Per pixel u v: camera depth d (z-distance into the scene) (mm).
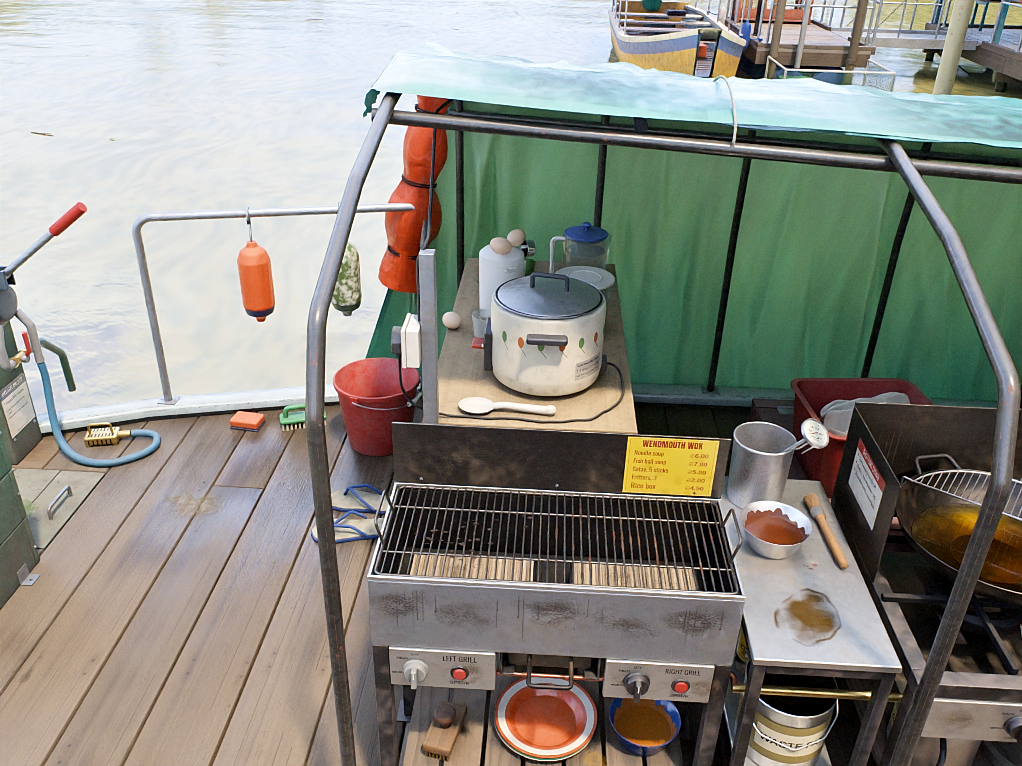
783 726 1493
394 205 2752
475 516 1628
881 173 2681
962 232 2801
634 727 1681
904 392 2241
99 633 2068
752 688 1396
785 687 1456
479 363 2140
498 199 2800
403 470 1596
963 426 1708
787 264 2873
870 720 1416
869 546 1590
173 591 2199
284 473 2659
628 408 1967
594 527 1626
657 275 2929
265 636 2075
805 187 2723
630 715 1706
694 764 1576
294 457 2736
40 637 2057
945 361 3084
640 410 3041
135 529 2408
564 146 2699
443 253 2931
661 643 1422
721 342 3065
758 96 1595
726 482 1775
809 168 2691
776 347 3066
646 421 2978
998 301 2916
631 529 1623
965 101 2016
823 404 2261
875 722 1418
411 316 1787
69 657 2001
